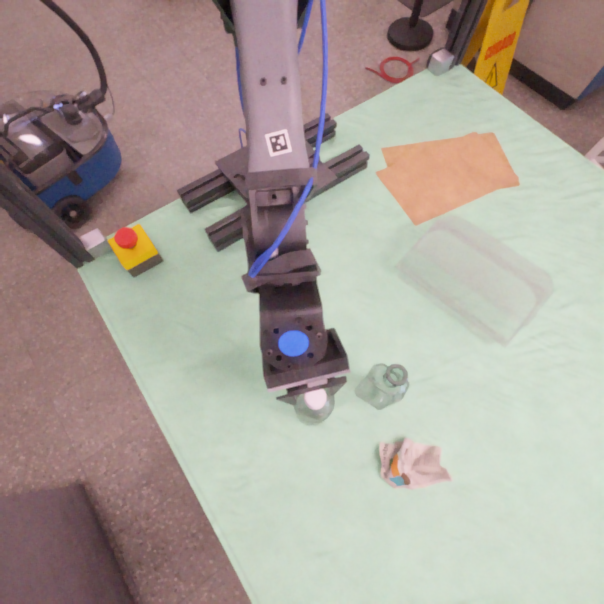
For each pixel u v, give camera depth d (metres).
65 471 1.356
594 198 0.764
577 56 1.822
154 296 0.697
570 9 1.754
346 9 2.374
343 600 0.513
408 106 0.876
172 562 1.242
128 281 0.710
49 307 1.611
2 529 0.925
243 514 0.555
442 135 0.839
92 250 0.707
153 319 0.679
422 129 0.847
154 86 2.136
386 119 0.861
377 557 0.531
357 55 2.208
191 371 0.640
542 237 0.731
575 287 0.688
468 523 0.545
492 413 0.604
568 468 0.572
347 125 0.856
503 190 0.777
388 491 0.563
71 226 1.732
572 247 0.721
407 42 2.189
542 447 0.583
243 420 0.607
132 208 1.807
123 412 1.434
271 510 0.556
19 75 2.180
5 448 1.392
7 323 1.585
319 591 0.517
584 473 0.569
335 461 0.581
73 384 1.479
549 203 0.762
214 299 0.692
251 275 0.333
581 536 0.538
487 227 0.742
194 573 1.229
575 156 0.807
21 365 1.513
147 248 0.674
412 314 0.673
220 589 1.211
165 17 2.372
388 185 0.785
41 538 1.016
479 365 0.635
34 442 1.397
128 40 2.292
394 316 0.673
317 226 0.750
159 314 0.682
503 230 0.739
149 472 1.350
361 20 2.330
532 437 0.589
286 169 0.321
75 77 2.171
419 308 0.678
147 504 1.310
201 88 2.124
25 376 1.495
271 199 0.334
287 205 0.335
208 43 2.273
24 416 1.435
